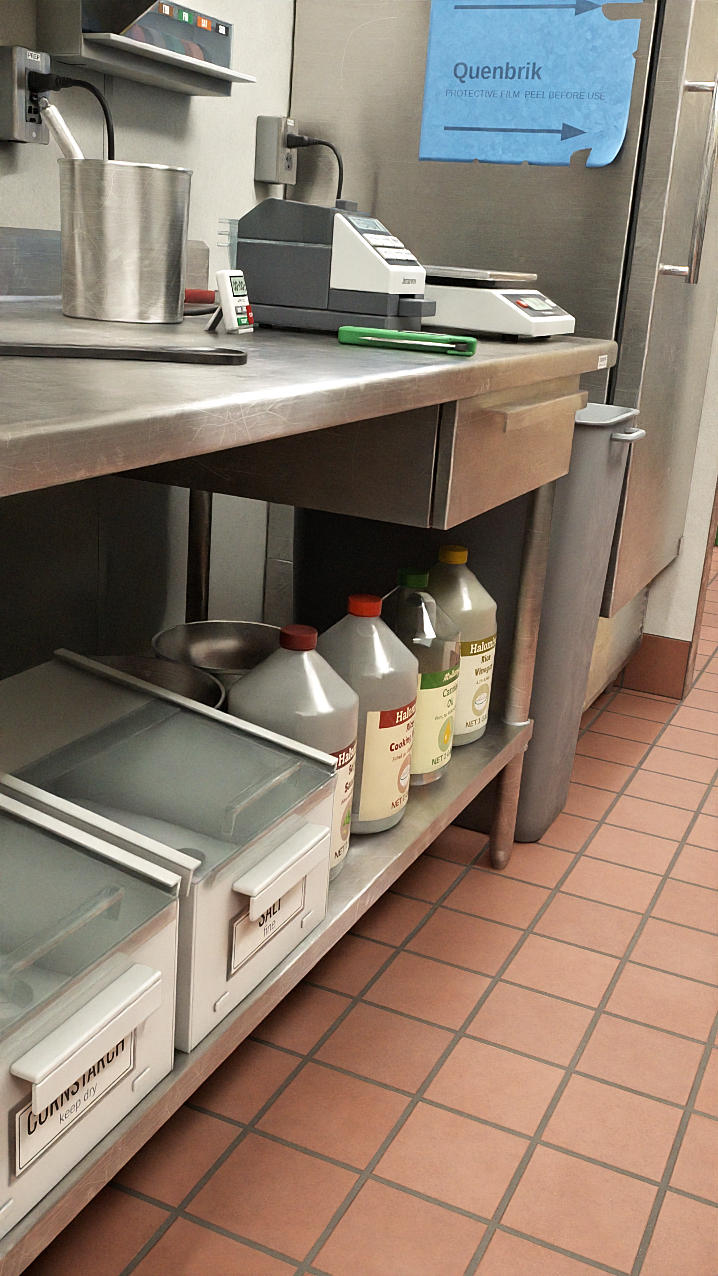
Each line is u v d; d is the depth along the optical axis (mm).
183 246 1539
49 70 1687
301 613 2296
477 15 2187
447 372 1268
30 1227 945
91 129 1871
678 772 2601
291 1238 1306
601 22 2104
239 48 2192
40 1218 954
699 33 2108
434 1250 1304
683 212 2258
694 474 2900
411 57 2253
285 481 1494
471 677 1900
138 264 1493
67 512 1991
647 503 2459
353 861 1545
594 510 2061
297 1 2318
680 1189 1418
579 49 2129
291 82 2375
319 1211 1345
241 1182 1378
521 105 2191
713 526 2951
